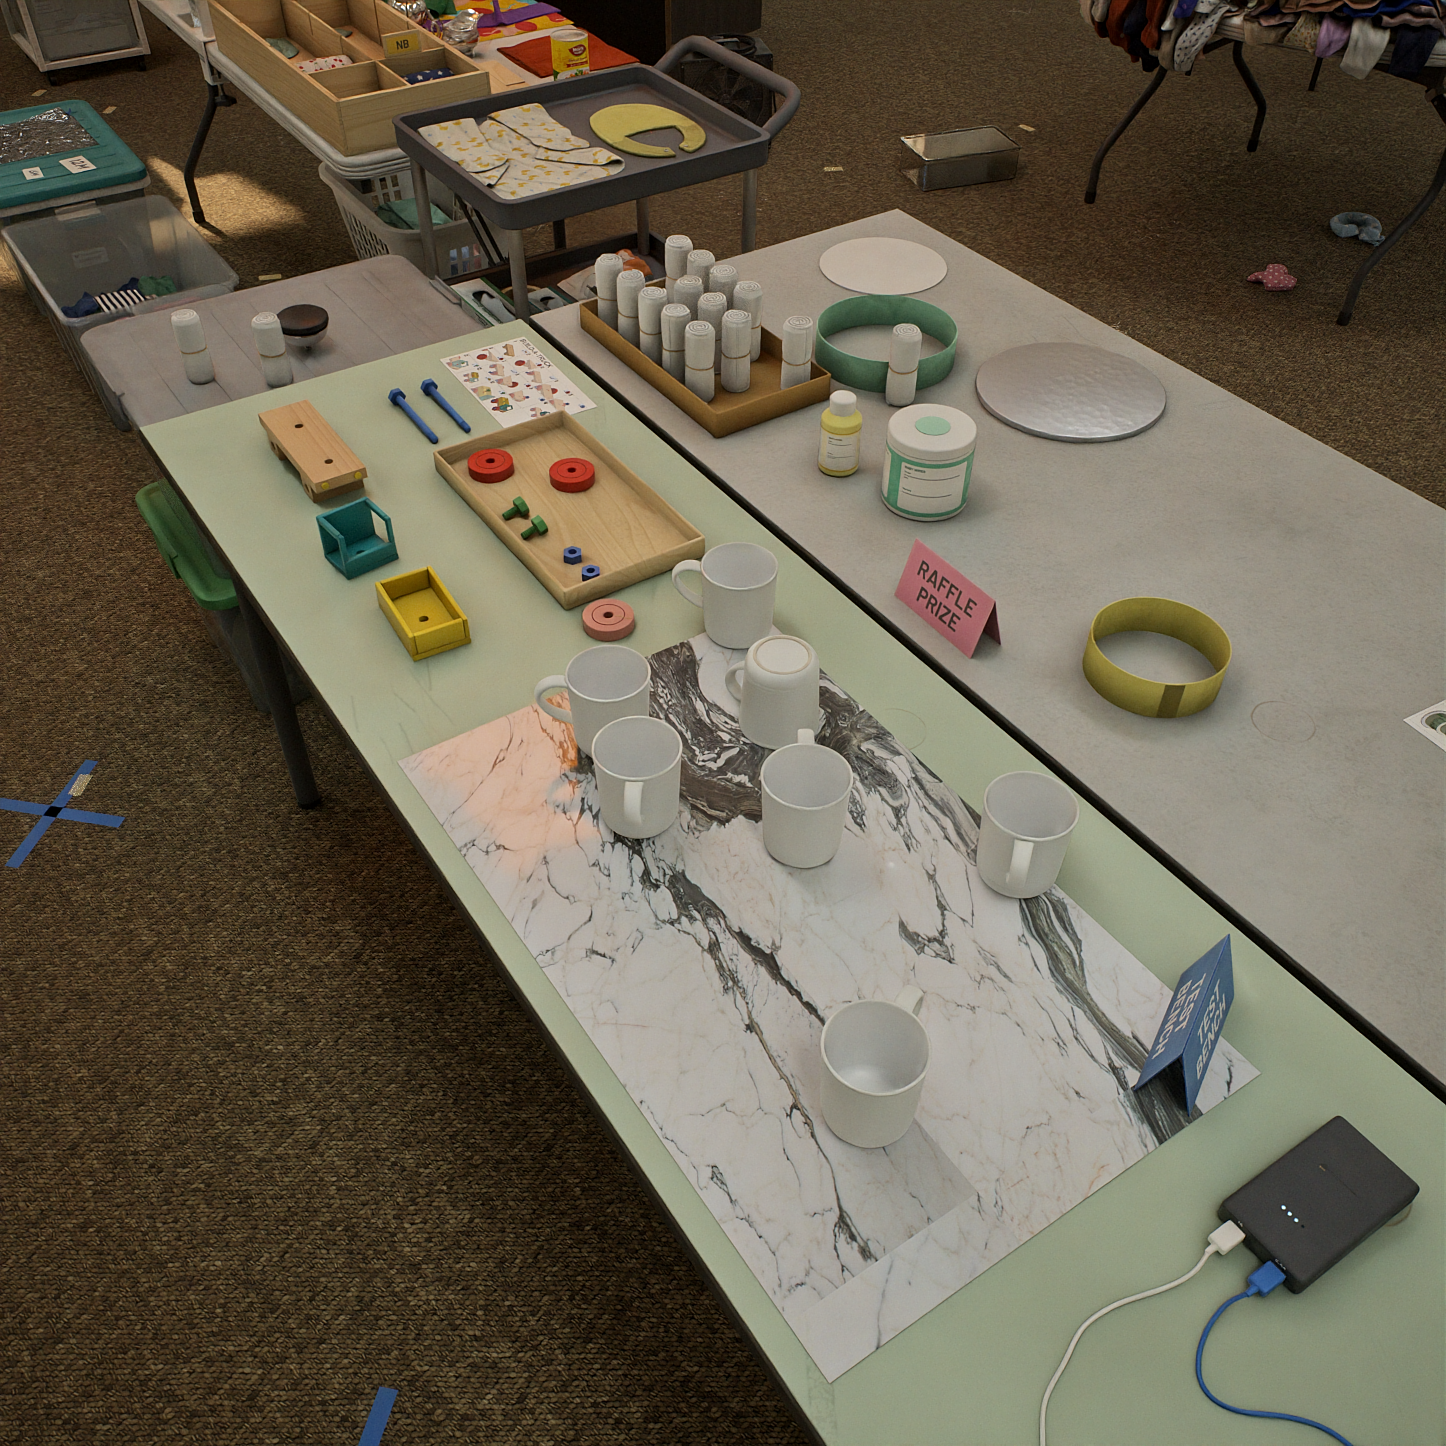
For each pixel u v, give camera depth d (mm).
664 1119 1144
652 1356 1730
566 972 1252
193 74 5028
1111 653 1584
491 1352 1732
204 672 2660
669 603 1645
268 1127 1956
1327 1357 1012
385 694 1524
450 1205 1872
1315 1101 1164
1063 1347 1014
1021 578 1686
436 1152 1929
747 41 4413
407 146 2478
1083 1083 1173
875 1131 1097
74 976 2143
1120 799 1416
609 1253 1825
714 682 1541
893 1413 980
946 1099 1160
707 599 1546
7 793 2424
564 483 1796
